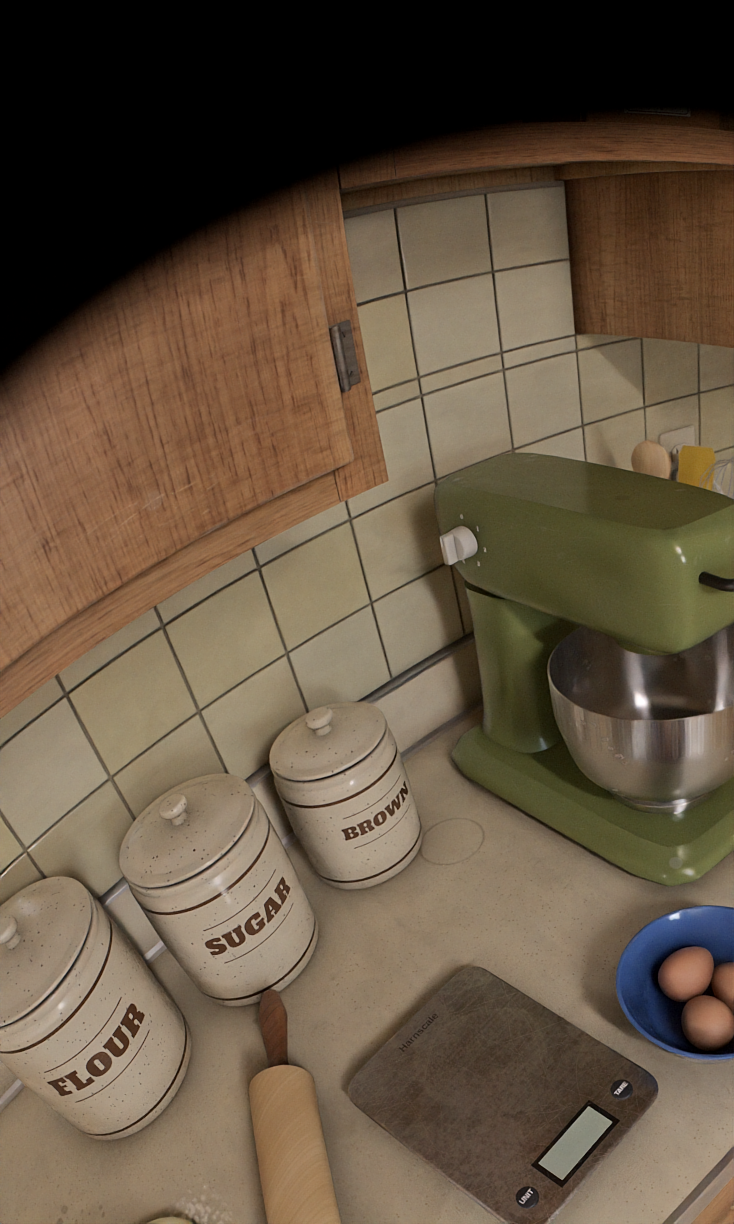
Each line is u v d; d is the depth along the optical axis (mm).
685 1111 716
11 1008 538
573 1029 731
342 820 765
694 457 913
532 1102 697
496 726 903
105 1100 654
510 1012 742
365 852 809
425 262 515
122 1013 632
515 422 755
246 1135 711
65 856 673
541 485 631
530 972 793
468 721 996
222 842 642
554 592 668
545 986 784
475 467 673
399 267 502
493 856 871
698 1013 704
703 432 970
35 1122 720
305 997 787
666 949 758
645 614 625
